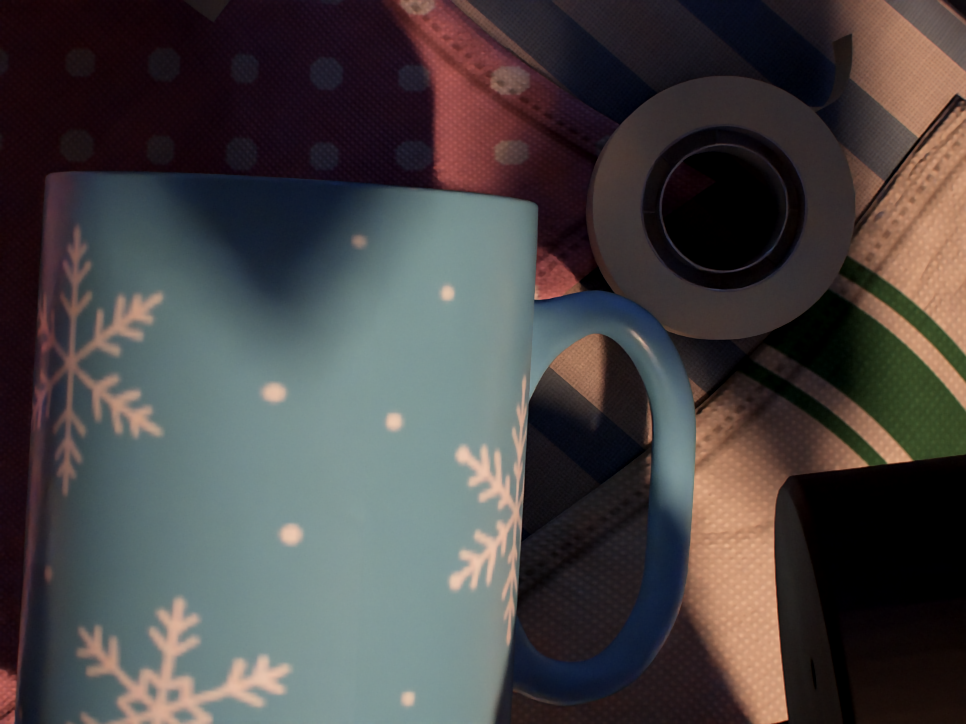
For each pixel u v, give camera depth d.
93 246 0.470
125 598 0.464
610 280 0.546
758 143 0.548
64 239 0.477
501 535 0.486
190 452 0.459
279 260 0.456
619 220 0.538
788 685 0.286
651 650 0.535
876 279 0.560
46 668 0.477
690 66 0.560
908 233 0.560
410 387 0.464
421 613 0.468
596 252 0.547
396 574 0.465
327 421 0.458
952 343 0.561
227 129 0.556
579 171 0.558
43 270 0.488
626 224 0.538
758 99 0.538
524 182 0.557
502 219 0.479
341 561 0.460
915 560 0.241
